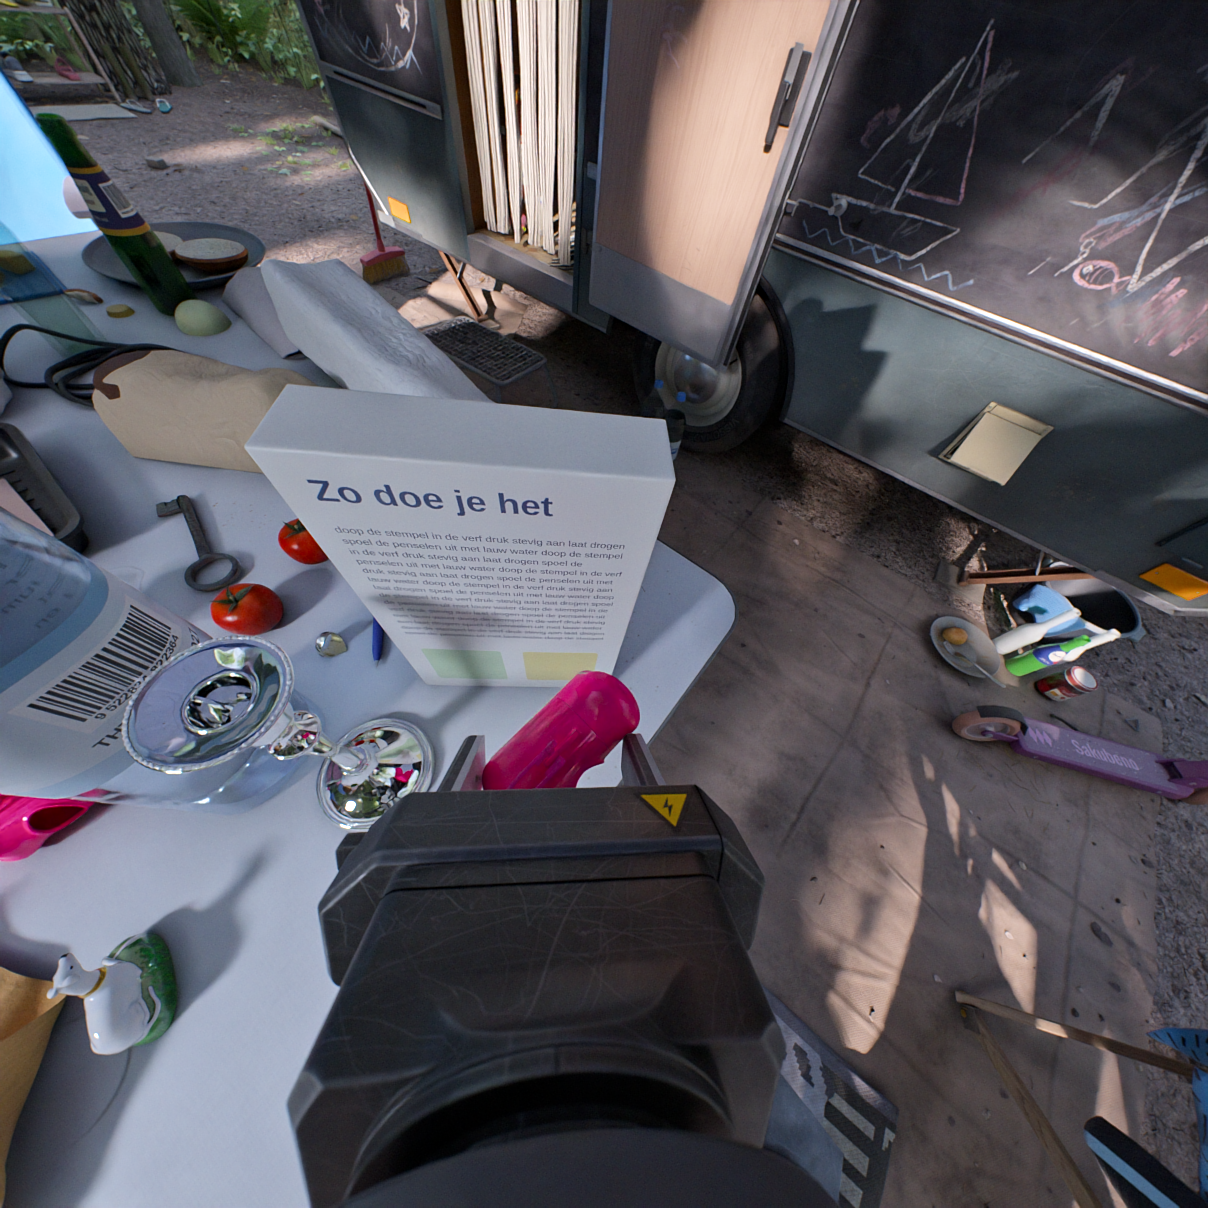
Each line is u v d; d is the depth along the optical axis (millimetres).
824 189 918
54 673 152
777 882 906
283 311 487
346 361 449
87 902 256
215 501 431
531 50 1130
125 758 189
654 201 1067
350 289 486
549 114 1203
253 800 295
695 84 881
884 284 957
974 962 871
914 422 1101
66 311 573
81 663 158
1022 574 1344
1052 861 999
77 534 367
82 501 411
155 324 581
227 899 265
